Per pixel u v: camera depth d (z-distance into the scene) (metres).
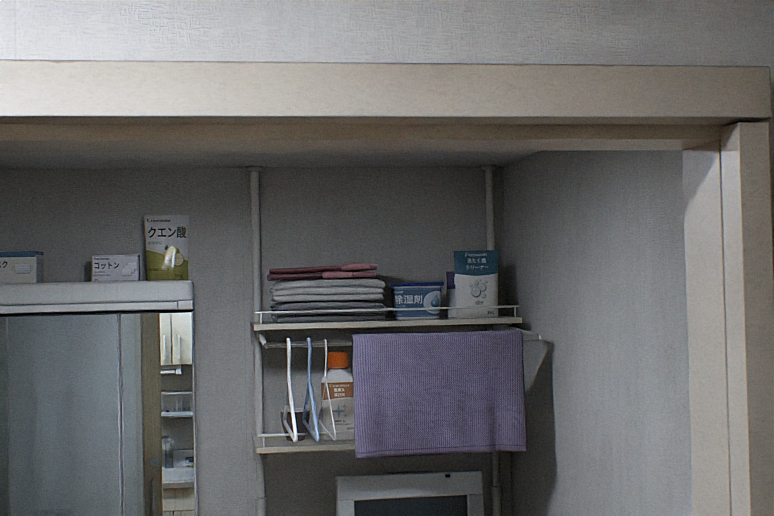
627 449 2.411
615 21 1.225
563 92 1.151
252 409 3.253
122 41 1.145
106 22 1.143
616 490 2.481
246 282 3.261
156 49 1.150
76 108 1.077
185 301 3.004
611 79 1.160
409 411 2.793
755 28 1.250
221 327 3.246
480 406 2.818
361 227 3.317
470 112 1.136
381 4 1.186
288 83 1.109
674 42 1.235
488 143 1.223
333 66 1.116
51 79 1.075
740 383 1.194
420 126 1.181
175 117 1.097
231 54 1.161
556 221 2.876
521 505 3.251
